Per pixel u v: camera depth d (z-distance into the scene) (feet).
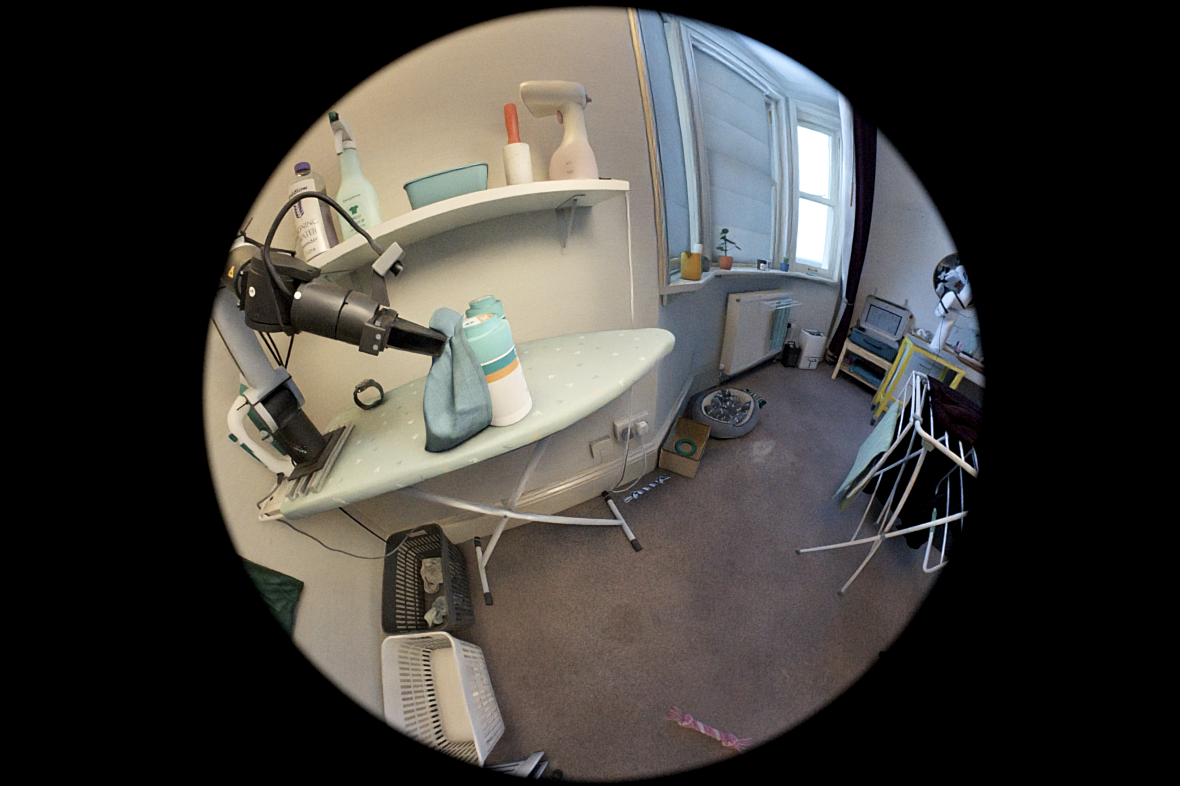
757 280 4.694
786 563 2.142
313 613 0.670
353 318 0.494
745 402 4.722
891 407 1.603
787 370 6.006
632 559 2.779
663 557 2.731
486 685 1.304
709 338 4.953
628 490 3.754
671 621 1.968
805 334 5.434
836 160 2.578
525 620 2.112
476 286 1.648
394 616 1.492
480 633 1.894
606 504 3.585
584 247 1.829
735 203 3.434
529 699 1.226
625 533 3.131
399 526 2.469
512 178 0.987
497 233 1.491
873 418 3.433
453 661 1.489
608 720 1.021
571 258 1.843
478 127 0.922
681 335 3.623
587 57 0.733
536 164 1.275
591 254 1.887
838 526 2.221
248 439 0.544
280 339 0.908
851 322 5.043
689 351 4.484
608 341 1.741
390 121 0.599
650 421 3.380
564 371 1.444
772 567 2.175
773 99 2.011
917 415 0.845
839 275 4.409
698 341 4.850
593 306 2.165
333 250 0.639
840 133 1.922
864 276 4.000
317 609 0.733
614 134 1.285
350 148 0.474
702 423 4.067
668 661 1.545
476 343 0.830
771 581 2.022
